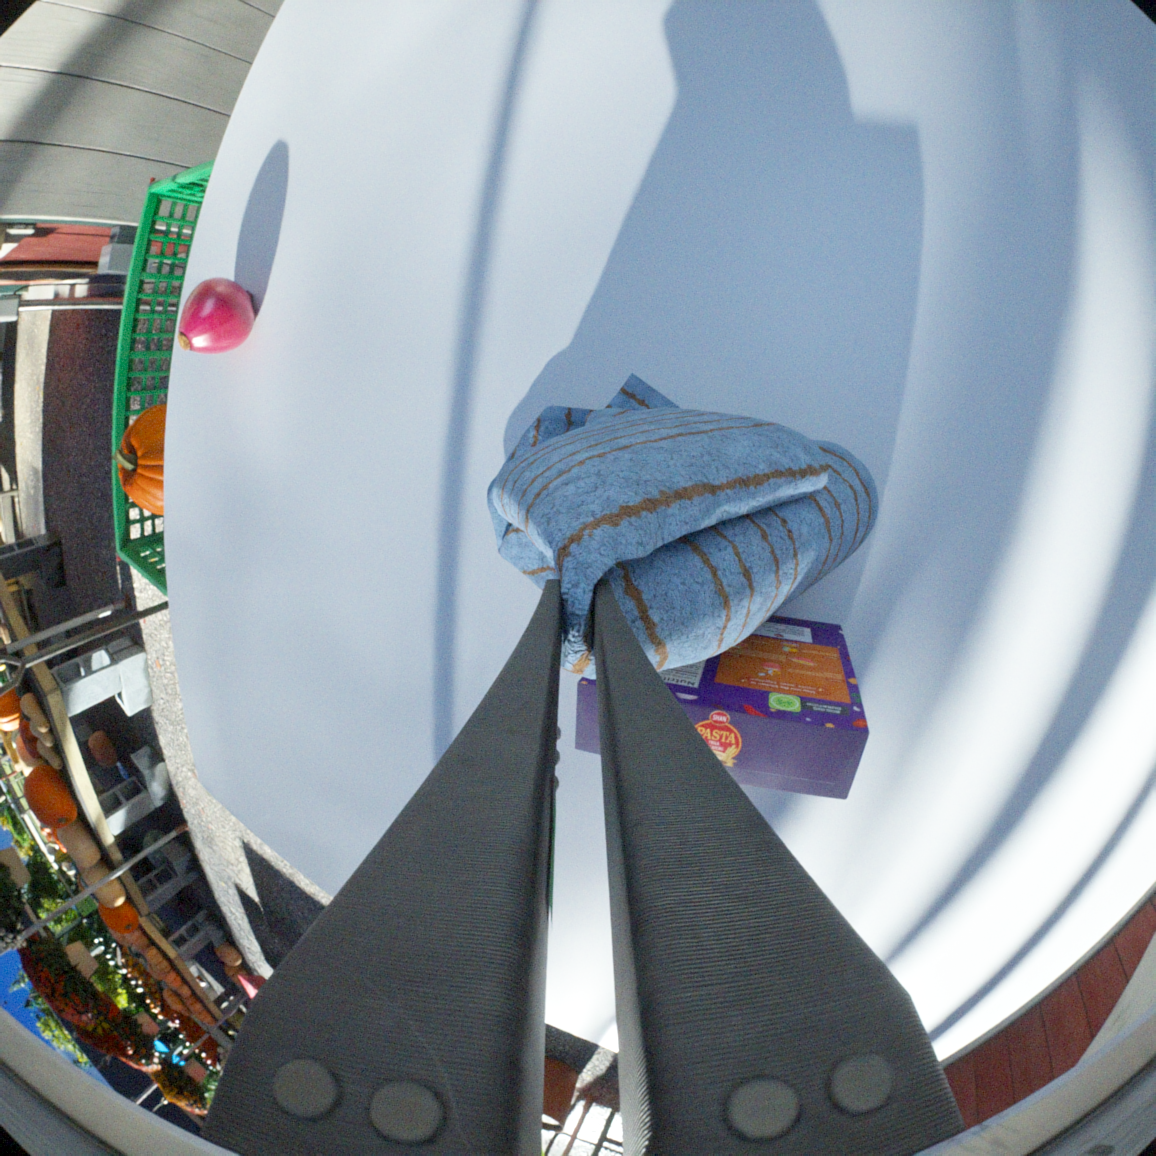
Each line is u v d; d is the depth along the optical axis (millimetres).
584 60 250
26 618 3711
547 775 58
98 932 4831
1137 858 245
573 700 391
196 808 2637
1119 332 186
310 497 432
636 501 133
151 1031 2339
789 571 192
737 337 283
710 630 163
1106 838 258
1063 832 274
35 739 1948
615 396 314
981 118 176
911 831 324
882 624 298
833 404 275
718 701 218
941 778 306
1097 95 122
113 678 2069
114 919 2253
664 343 299
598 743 237
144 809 2496
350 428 396
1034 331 213
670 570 151
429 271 336
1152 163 123
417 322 350
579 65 252
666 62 235
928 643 290
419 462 381
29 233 586
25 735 1892
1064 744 264
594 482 140
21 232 556
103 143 574
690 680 236
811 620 314
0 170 363
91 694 1937
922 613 287
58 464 2361
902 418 262
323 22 287
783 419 288
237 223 386
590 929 467
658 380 307
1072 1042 630
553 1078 1912
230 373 435
